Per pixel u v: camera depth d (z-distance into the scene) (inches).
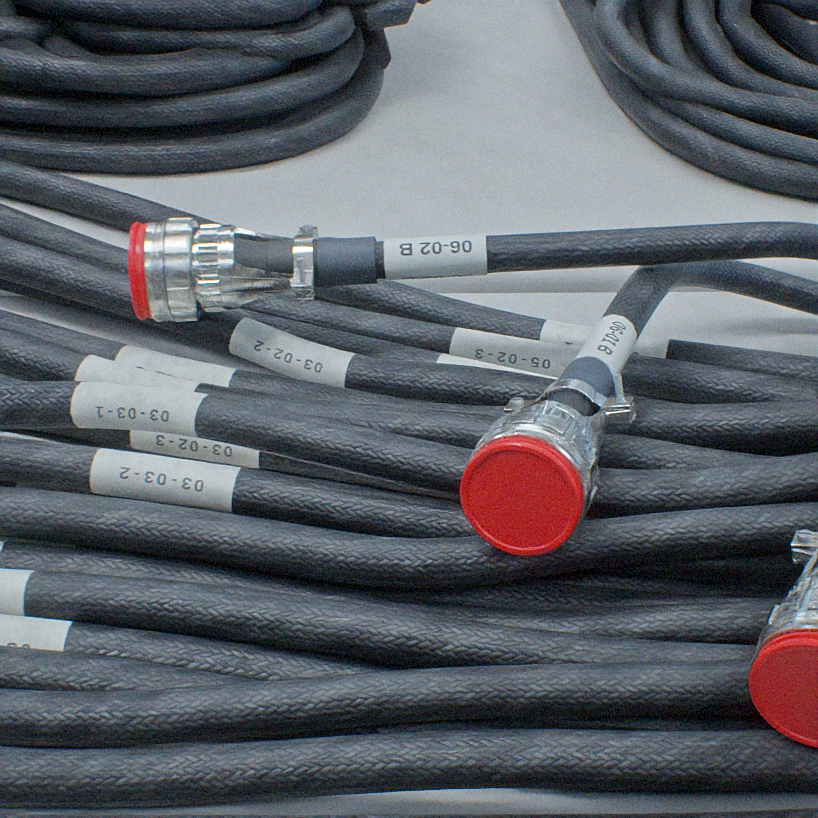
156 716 24.74
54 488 29.62
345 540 27.45
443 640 25.83
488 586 27.94
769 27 49.75
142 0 40.75
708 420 30.50
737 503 27.87
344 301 36.38
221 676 25.85
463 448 28.50
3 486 28.39
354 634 26.01
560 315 36.84
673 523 27.24
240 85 41.93
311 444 28.73
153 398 29.74
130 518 27.91
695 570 27.92
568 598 27.70
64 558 27.99
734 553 27.48
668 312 37.15
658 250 32.79
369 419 31.46
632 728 25.25
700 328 36.65
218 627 26.40
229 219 39.82
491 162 43.02
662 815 23.99
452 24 50.76
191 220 33.18
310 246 32.91
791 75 45.73
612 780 24.07
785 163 41.81
